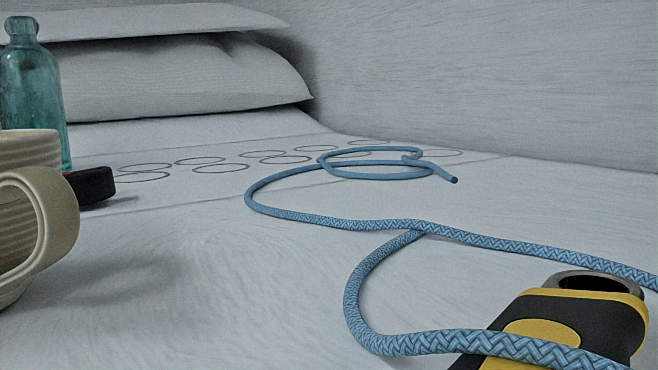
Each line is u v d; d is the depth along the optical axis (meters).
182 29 0.798
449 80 0.637
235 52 0.896
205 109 0.869
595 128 0.470
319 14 0.911
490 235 0.259
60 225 0.152
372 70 0.786
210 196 0.388
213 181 0.451
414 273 0.213
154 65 0.803
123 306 0.192
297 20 0.992
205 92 0.844
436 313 0.175
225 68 0.853
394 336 0.130
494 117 0.580
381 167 0.485
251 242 0.267
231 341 0.162
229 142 0.768
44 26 0.773
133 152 0.698
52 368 0.148
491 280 0.201
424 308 0.179
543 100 0.518
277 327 0.170
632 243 0.236
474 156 0.528
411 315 0.174
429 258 0.230
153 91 0.804
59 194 0.153
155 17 0.903
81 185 0.349
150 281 0.217
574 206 0.308
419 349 0.120
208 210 0.342
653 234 0.247
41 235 0.151
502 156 0.520
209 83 0.844
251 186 0.390
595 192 0.343
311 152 0.619
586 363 0.099
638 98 0.430
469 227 0.275
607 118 0.458
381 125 0.784
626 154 0.446
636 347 0.130
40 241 0.152
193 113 0.876
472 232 0.266
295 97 0.920
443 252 0.237
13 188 0.161
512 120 0.557
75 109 0.760
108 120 0.823
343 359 0.148
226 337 0.165
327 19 0.888
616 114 0.450
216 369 0.146
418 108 0.699
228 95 0.865
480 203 0.327
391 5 0.722
